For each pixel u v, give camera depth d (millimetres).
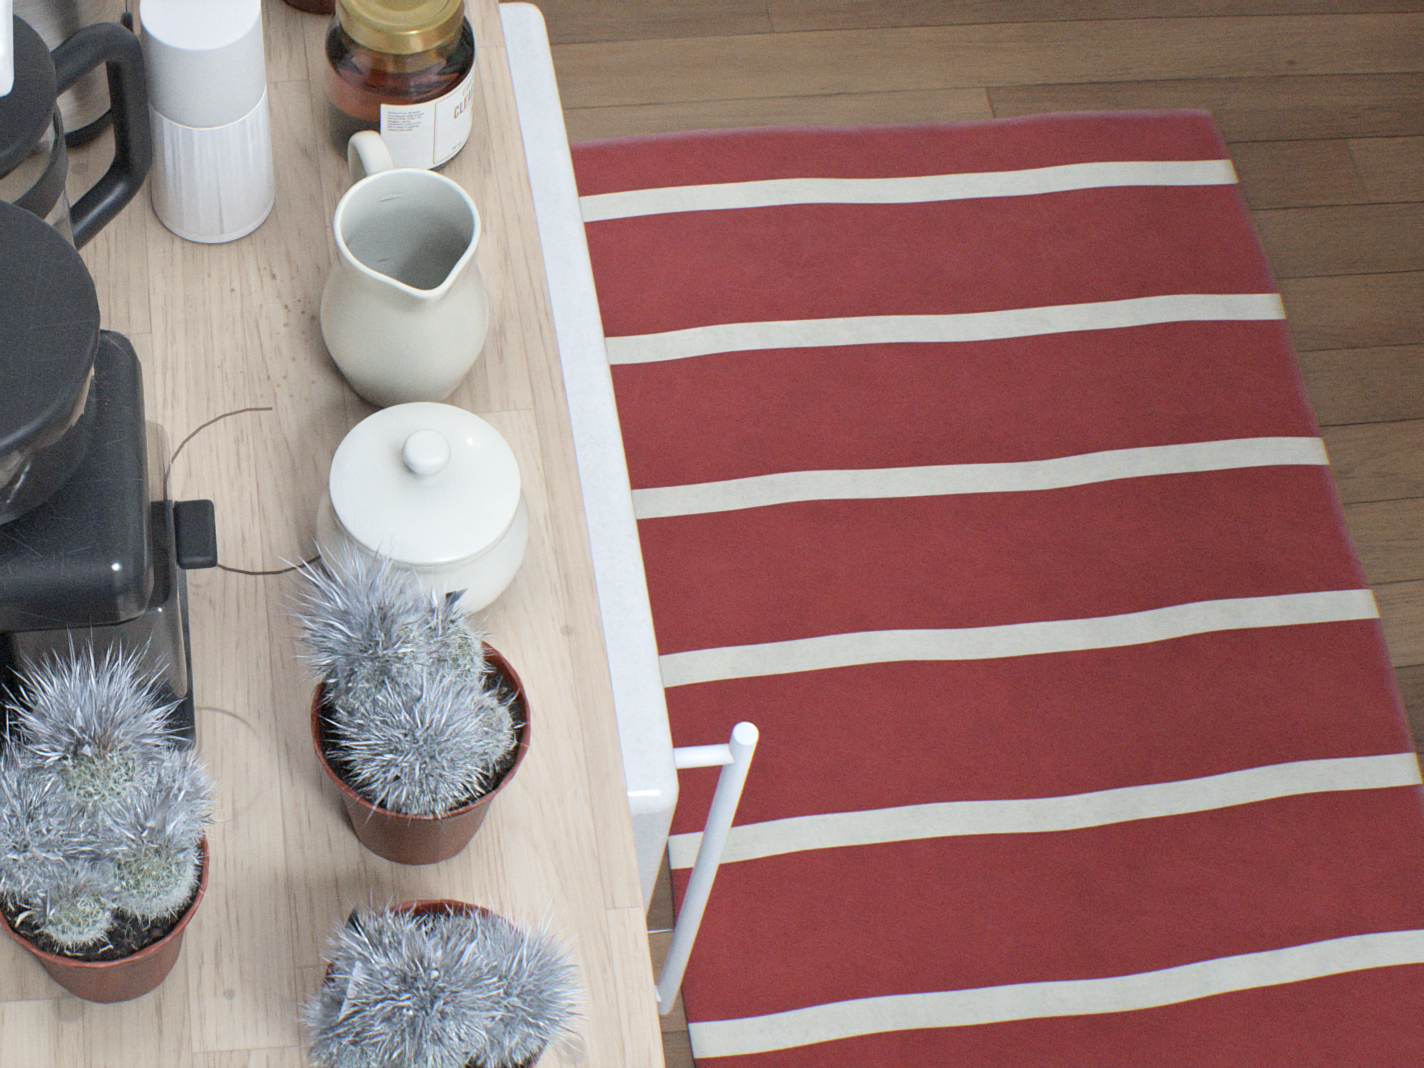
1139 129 2348
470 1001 852
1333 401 2171
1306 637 2040
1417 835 1932
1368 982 1868
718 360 2238
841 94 2401
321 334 1180
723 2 2472
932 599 2092
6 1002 1016
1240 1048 1852
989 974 1909
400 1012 857
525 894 1024
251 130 1158
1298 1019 1859
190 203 1190
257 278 1200
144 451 989
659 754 1124
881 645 2073
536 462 1135
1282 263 2257
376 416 1071
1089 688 2034
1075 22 2433
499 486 1045
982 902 1942
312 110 1253
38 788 927
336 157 1236
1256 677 2025
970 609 2084
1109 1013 1880
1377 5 2426
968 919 1935
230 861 1042
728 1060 1892
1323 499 2112
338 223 1087
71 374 892
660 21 2464
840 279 2276
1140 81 2388
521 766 1055
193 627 1103
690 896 1304
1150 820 1965
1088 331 2226
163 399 1167
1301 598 2061
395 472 1047
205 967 1018
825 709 2046
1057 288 2254
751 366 2232
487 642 1088
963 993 1902
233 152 1162
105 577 950
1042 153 2339
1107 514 2122
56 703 911
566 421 1146
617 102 2411
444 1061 869
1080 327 2229
